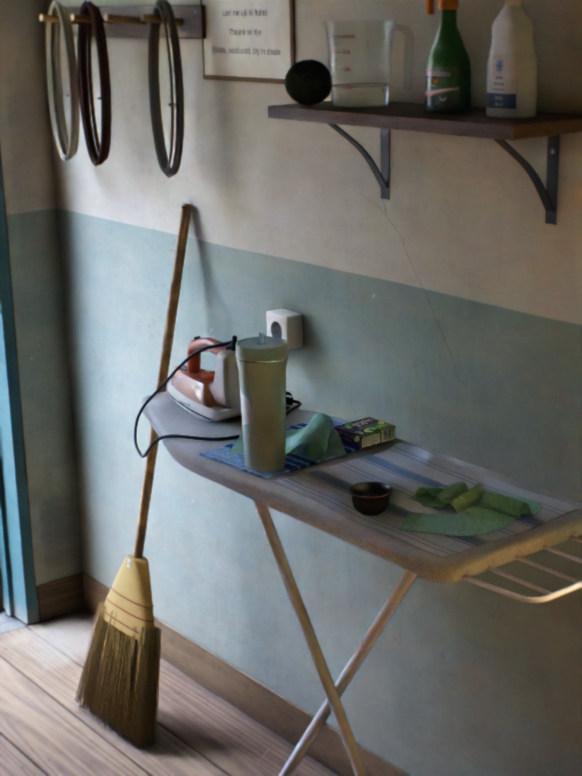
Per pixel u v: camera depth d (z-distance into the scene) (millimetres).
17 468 3659
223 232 2983
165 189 3137
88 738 3197
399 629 2751
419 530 2071
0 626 3787
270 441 2320
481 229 2358
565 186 2191
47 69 3307
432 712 2718
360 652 2471
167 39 2877
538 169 2230
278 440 2328
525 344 2326
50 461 3715
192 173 3036
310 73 2388
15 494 3680
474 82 2308
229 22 2817
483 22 2267
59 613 3829
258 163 2834
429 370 2533
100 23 3110
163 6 2881
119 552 3655
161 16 2877
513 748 2546
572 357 2247
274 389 2295
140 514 3156
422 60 2397
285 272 2831
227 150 2914
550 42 2162
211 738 3184
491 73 2105
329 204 2674
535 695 2472
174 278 3072
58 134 3338
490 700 2572
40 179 3522
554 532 2074
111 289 3422
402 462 2379
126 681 3200
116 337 3448
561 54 2149
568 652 2385
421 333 2532
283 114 2415
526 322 2315
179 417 2664
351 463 2378
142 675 3120
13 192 3482
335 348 2746
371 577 2791
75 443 3742
